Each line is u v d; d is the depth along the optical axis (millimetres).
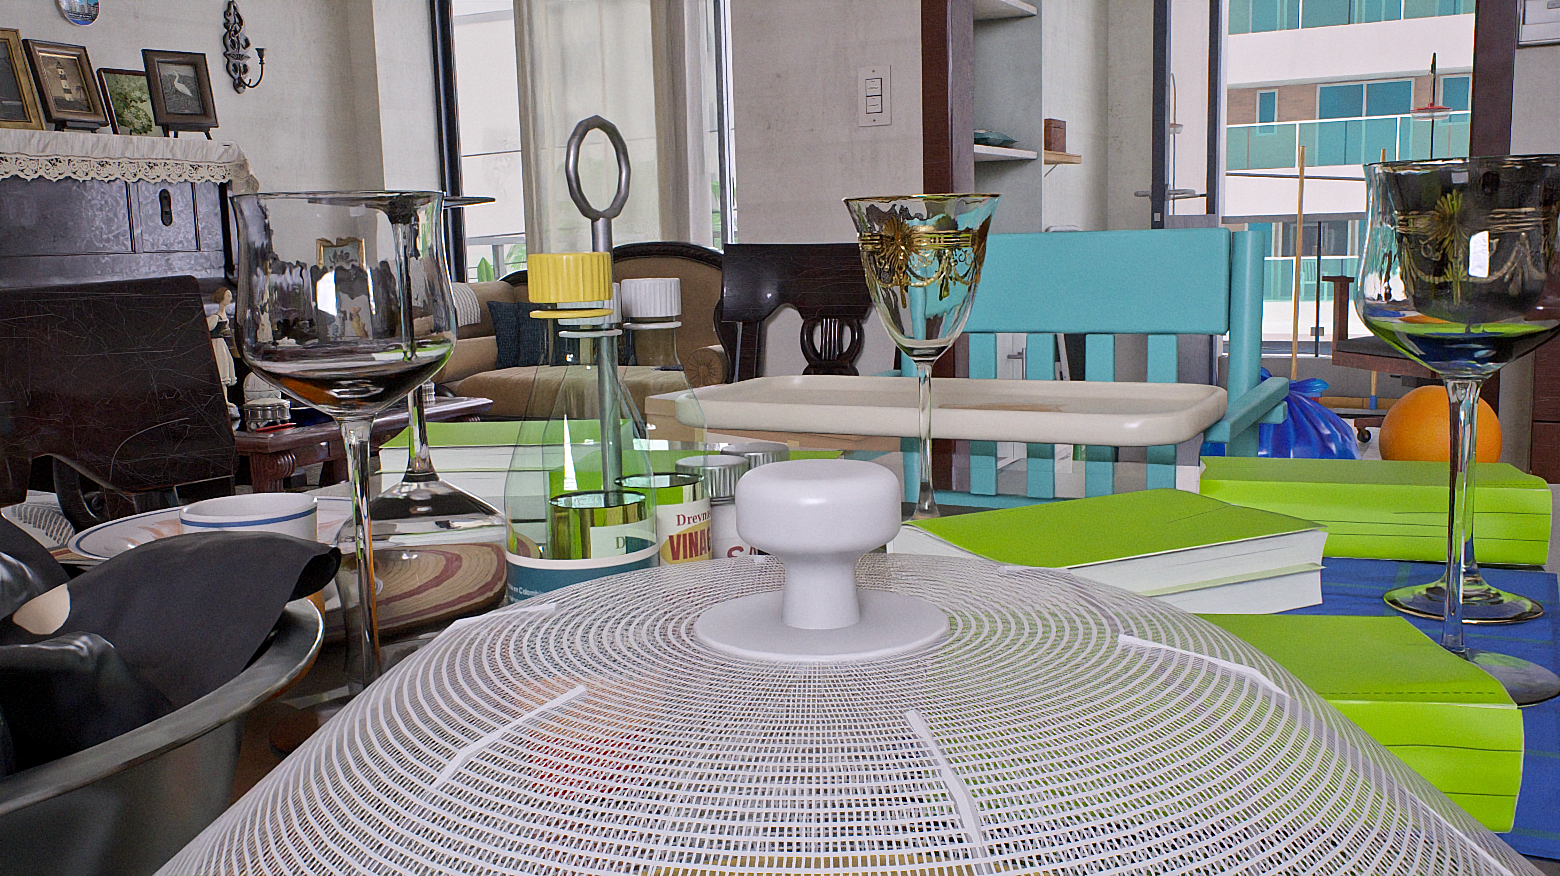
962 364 2861
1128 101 5037
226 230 5208
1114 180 5096
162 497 1115
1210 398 1020
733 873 379
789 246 2918
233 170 5156
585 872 174
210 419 1131
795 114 2909
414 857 186
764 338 2952
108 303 1090
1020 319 1429
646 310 618
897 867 170
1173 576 664
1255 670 224
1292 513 804
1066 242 1398
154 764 336
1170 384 1117
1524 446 2386
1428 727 438
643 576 283
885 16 2793
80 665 326
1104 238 1380
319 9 6052
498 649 236
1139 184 5058
